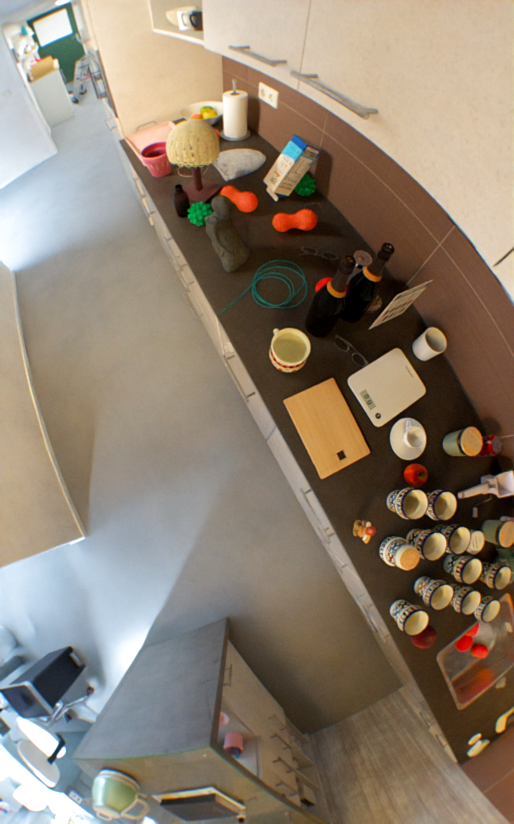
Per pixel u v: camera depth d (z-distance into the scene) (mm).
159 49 660
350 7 147
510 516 816
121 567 1516
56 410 1665
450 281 729
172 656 1214
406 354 901
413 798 487
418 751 803
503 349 662
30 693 812
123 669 1372
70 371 1715
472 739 598
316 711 1365
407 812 407
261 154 1046
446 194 299
